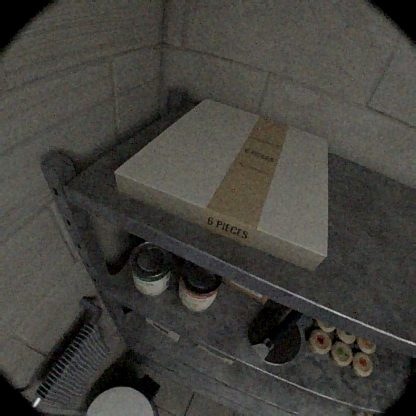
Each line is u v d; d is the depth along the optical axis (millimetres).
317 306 271
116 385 1400
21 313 449
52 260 494
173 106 602
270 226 290
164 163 343
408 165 495
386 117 457
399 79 400
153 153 356
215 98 587
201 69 551
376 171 538
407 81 395
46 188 409
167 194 304
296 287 282
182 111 564
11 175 331
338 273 306
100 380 1114
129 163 330
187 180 325
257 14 431
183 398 1418
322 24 399
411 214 434
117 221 330
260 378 823
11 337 437
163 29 519
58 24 289
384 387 519
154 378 1473
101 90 437
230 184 333
